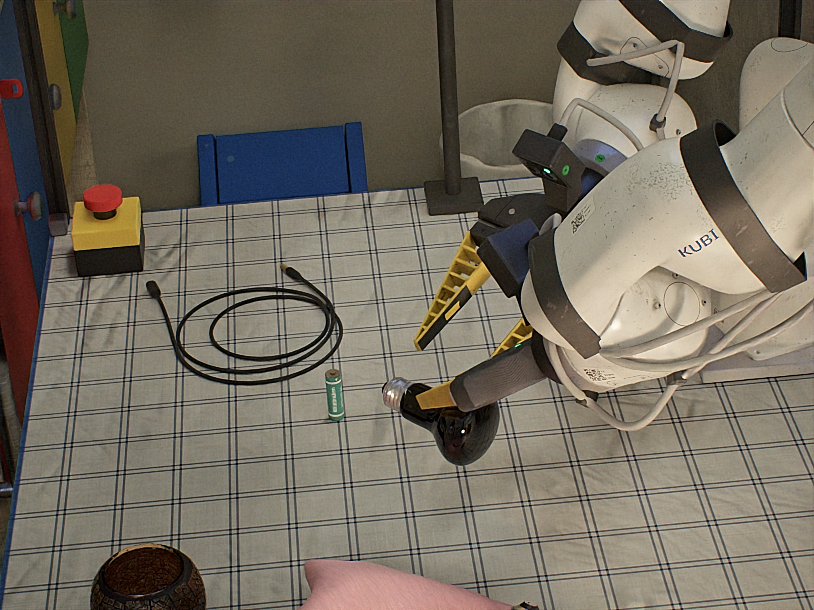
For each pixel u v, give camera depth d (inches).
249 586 62.87
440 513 65.55
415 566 63.26
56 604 62.63
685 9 61.58
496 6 129.83
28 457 69.59
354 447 69.02
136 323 76.87
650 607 60.94
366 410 70.92
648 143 62.74
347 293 77.93
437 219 82.64
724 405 69.96
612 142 62.69
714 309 73.27
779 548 63.03
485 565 63.11
